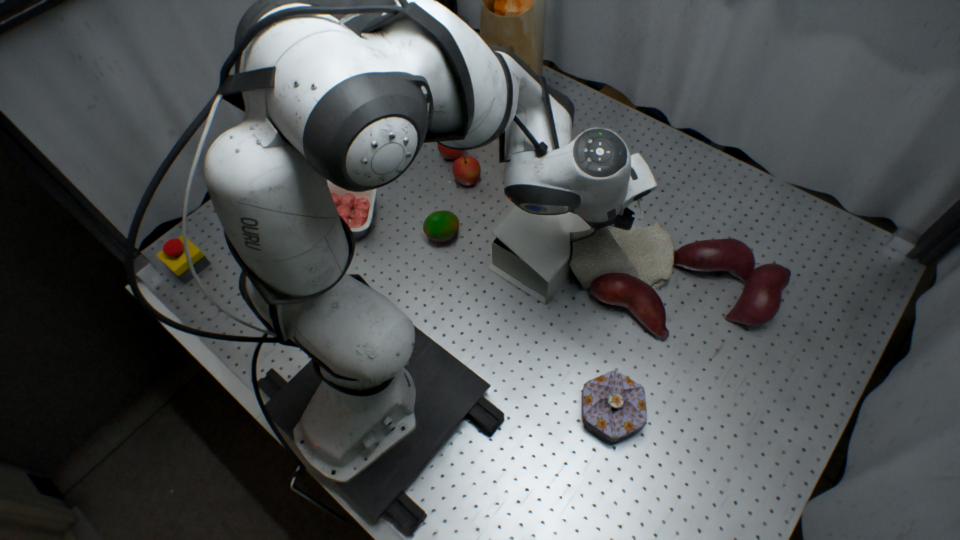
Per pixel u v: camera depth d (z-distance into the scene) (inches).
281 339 28.37
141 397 77.02
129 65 42.37
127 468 72.01
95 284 63.02
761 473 38.31
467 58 21.20
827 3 40.10
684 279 46.71
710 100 51.63
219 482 70.55
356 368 26.88
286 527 67.41
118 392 74.07
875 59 40.56
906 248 46.23
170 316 47.14
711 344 43.41
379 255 49.26
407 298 46.84
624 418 38.15
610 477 38.63
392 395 36.58
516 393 42.09
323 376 32.11
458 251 49.09
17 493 62.65
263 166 19.49
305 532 67.02
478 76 21.89
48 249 56.80
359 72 17.88
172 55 44.33
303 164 20.50
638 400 38.93
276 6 19.95
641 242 47.06
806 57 43.53
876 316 44.00
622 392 39.19
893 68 40.32
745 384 41.62
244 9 46.89
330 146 17.40
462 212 51.33
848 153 46.61
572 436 40.22
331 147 17.42
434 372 41.34
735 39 45.88
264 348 45.04
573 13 54.56
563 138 31.99
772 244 47.95
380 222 51.17
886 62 40.34
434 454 40.01
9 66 36.54
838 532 32.65
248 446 72.77
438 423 39.33
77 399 69.48
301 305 27.55
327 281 24.37
